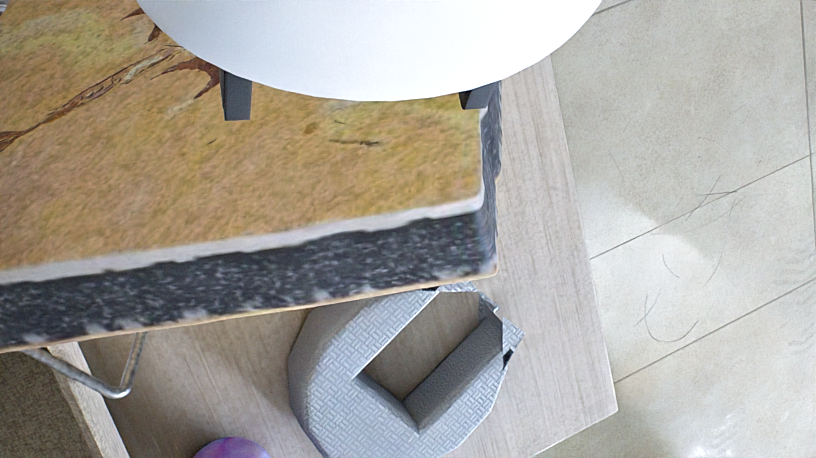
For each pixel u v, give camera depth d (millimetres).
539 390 514
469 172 223
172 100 260
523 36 149
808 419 1976
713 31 1532
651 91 1521
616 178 1551
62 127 259
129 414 419
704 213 1658
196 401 430
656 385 1754
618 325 1663
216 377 431
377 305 424
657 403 1771
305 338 431
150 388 419
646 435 1788
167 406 425
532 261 483
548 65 447
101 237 226
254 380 439
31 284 227
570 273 496
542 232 479
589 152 1511
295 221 220
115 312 233
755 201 1699
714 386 1821
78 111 263
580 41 1434
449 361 475
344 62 143
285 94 254
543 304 495
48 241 228
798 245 1784
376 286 232
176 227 225
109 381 410
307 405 428
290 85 150
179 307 233
